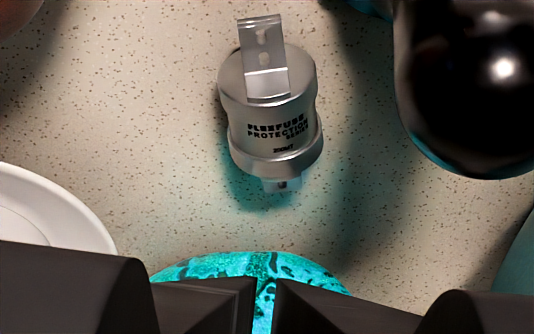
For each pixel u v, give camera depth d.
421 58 0.222
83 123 0.333
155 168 0.349
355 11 0.311
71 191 0.354
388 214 0.374
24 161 0.343
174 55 0.317
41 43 0.311
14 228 0.322
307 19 0.312
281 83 0.298
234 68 0.309
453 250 0.390
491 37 0.215
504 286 0.318
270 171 0.314
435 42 0.220
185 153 0.346
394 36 0.243
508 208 0.376
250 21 0.293
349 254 0.387
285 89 0.296
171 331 0.071
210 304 0.088
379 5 0.272
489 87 0.213
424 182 0.364
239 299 0.103
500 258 0.395
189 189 0.357
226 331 0.095
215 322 0.086
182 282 0.103
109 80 0.322
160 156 0.346
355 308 0.095
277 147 0.309
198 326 0.077
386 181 0.362
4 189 0.327
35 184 0.317
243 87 0.302
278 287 0.117
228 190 0.359
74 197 0.323
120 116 0.333
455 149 0.222
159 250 0.378
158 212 0.364
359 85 0.331
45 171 0.347
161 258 0.381
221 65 0.311
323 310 0.091
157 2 0.304
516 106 0.214
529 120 0.215
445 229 0.381
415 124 0.226
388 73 0.329
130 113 0.332
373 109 0.339
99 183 0.352
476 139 0.218
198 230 0.372
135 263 0.052
